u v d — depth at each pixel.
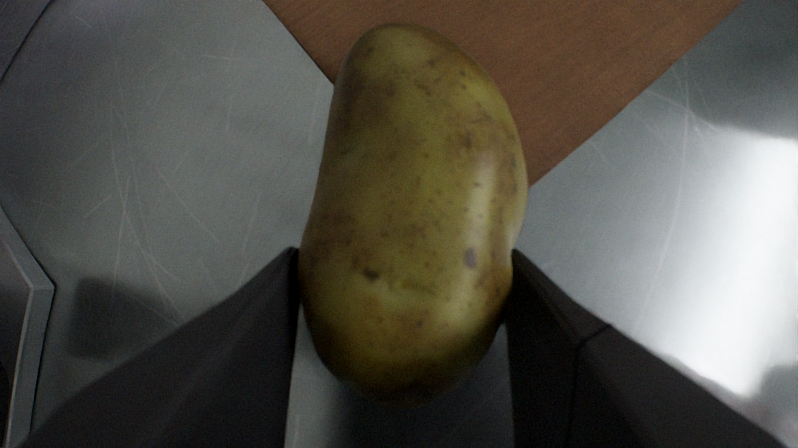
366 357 0.067
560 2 0.117
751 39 0.106
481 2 0.121
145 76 0.145
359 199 0.071
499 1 0.120
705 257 0.100
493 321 0.071
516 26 0.117
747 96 0.104
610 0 0.114
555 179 0.112
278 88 0.131
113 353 0.127
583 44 0.113
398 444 0.107
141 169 0.136
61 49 0.168
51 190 0.148
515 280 0.083
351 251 0.069
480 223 0.067
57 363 0.132
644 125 0.110
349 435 0.109
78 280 0.135
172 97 0.139
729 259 0.098
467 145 0.068
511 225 0.074
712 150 0.104
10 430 0.116
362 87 0.077
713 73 0.108
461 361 0.069
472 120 0.069
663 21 0.110
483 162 0.068
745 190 0.100
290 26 0.130
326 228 0.074
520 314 0.078
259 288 0.069
